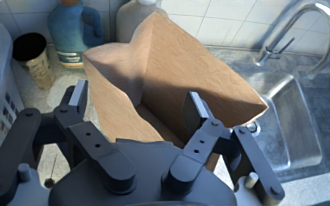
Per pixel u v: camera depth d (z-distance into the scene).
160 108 0.620
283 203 0.645
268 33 0.827
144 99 0.663
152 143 0.122
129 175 0.088
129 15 0.569
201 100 0.181
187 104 0.181
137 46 0.429
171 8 0.678
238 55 0.866
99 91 0.386
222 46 0.873
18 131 0.102
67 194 0.083
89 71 0.350
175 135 0.677
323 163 0.731
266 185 0.109
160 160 0.111
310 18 0.761
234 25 0.774
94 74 0.346
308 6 0.581
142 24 0.385
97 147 0.103
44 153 0.581
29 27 0.656
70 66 0.679
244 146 0.133
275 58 0.831
